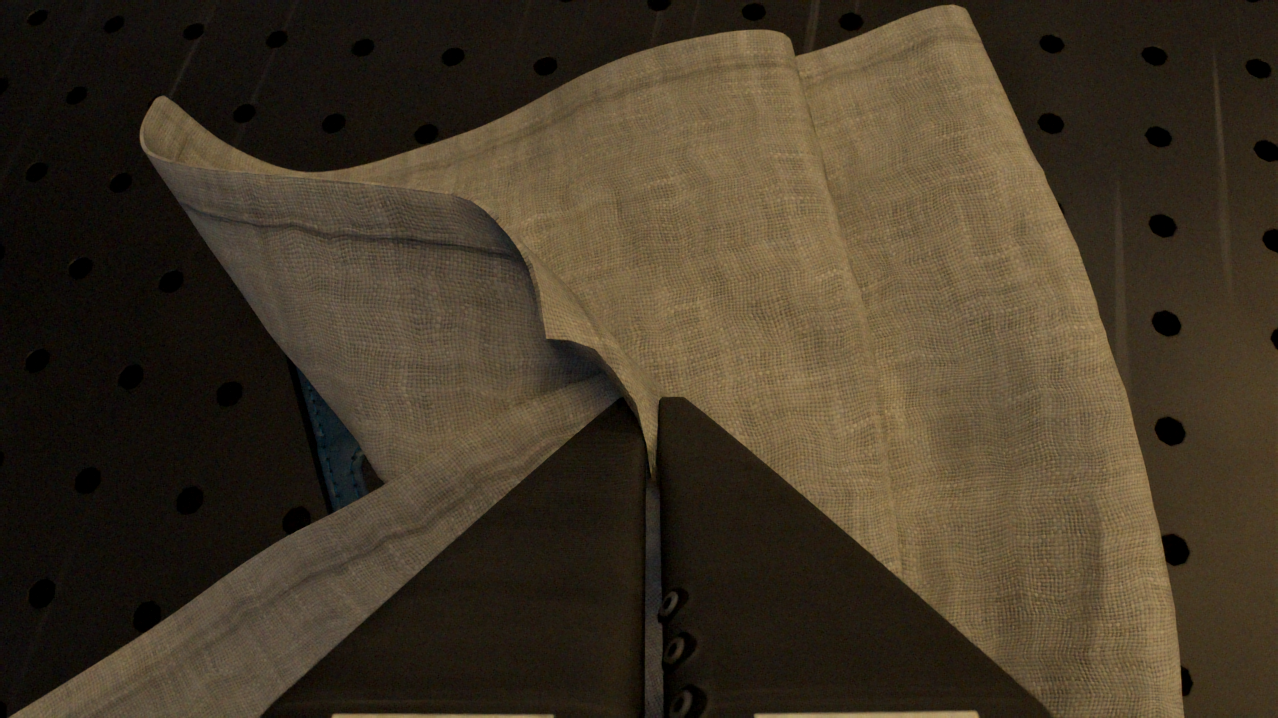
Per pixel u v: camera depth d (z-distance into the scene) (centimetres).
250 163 19.4
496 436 14.3
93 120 22.6
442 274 13.4
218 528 18.2
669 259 16.4
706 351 15.8
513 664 7.5
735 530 9.6
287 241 14.1
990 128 16.9
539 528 9.7
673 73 17.7
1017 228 16.2
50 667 17.3
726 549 9.2
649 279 16.4
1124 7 21.9
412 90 22.2
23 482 18.9
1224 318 18.6
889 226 17.1
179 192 15.2
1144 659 14.7
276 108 22.3
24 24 24.1
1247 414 17.7
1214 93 20.7
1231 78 20.9
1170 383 18.1
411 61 22.6
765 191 16.5
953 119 17.2
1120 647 14.9
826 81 18.6
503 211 17.9
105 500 18.6
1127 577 15.1
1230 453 17.5
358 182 13.0
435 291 13.6
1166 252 19.2
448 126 21.7
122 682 16.9
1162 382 18.1
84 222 21.4
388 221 13.2
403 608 8.3
